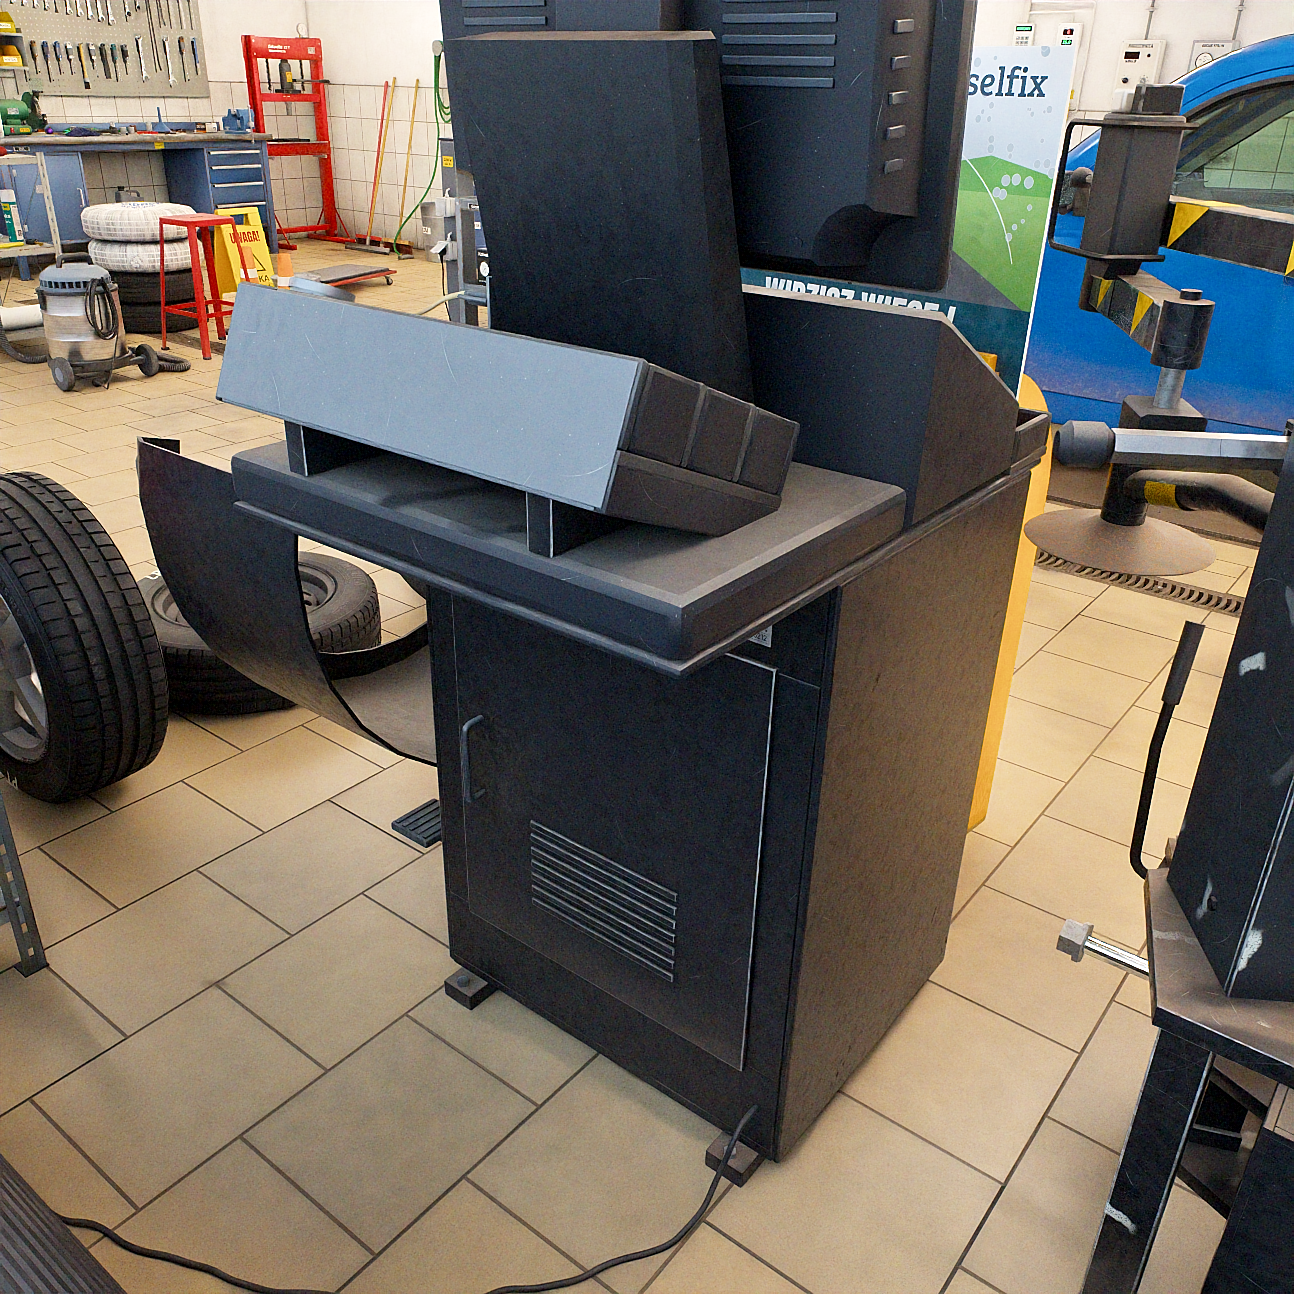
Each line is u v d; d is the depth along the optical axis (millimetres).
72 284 5024
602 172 1081
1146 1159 1139
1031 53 1537
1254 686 1055
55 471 4096
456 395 990
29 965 1817
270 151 9168
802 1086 1484
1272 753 1013
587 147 1076
